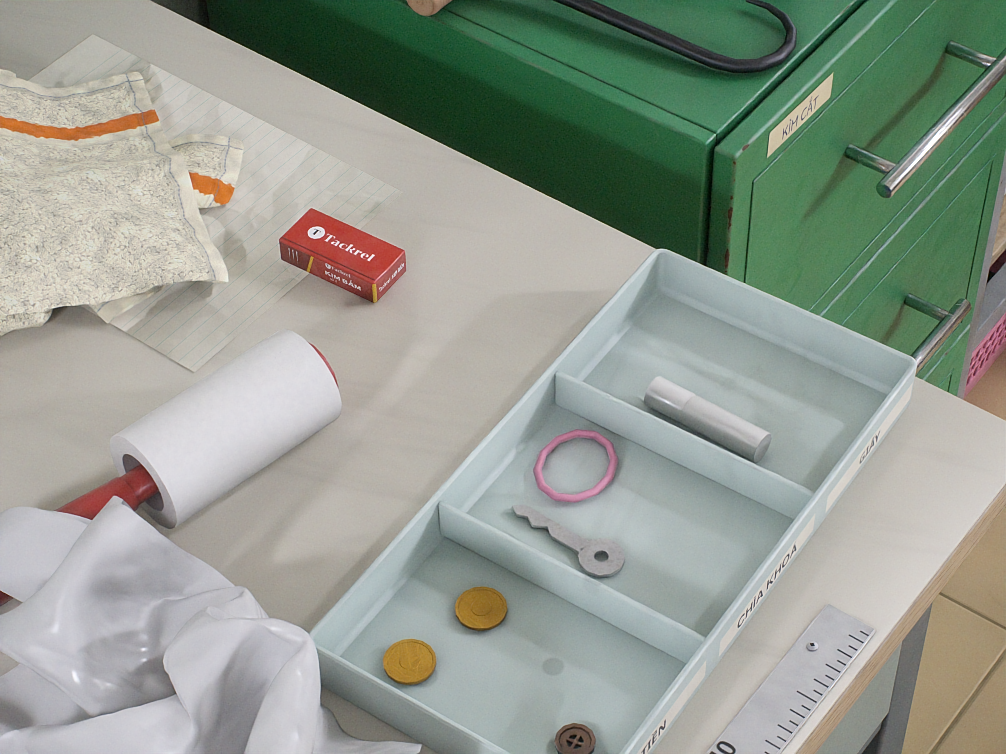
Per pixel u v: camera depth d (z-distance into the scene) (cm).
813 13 132.1
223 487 101.9
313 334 111.6
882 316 159.7
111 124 122.3
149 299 113.4
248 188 119.2
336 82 142.9
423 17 133.1
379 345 110.9
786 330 109.3
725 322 111.2
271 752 82.4
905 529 102.1
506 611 98.5
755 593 97.2
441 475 104.9
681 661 96.8
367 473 105.1
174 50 127.7
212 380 102.8
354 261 112.8
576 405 106.5
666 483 103.9
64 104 123.7
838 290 148.9
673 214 129.7
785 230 135.5
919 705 190.7
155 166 116.8
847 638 97.7
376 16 135.9
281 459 105.8
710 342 110.2
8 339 111.8
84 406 108.5
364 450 106.1
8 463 106.0
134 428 100.9
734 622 96.0
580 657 97.1
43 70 126.6
